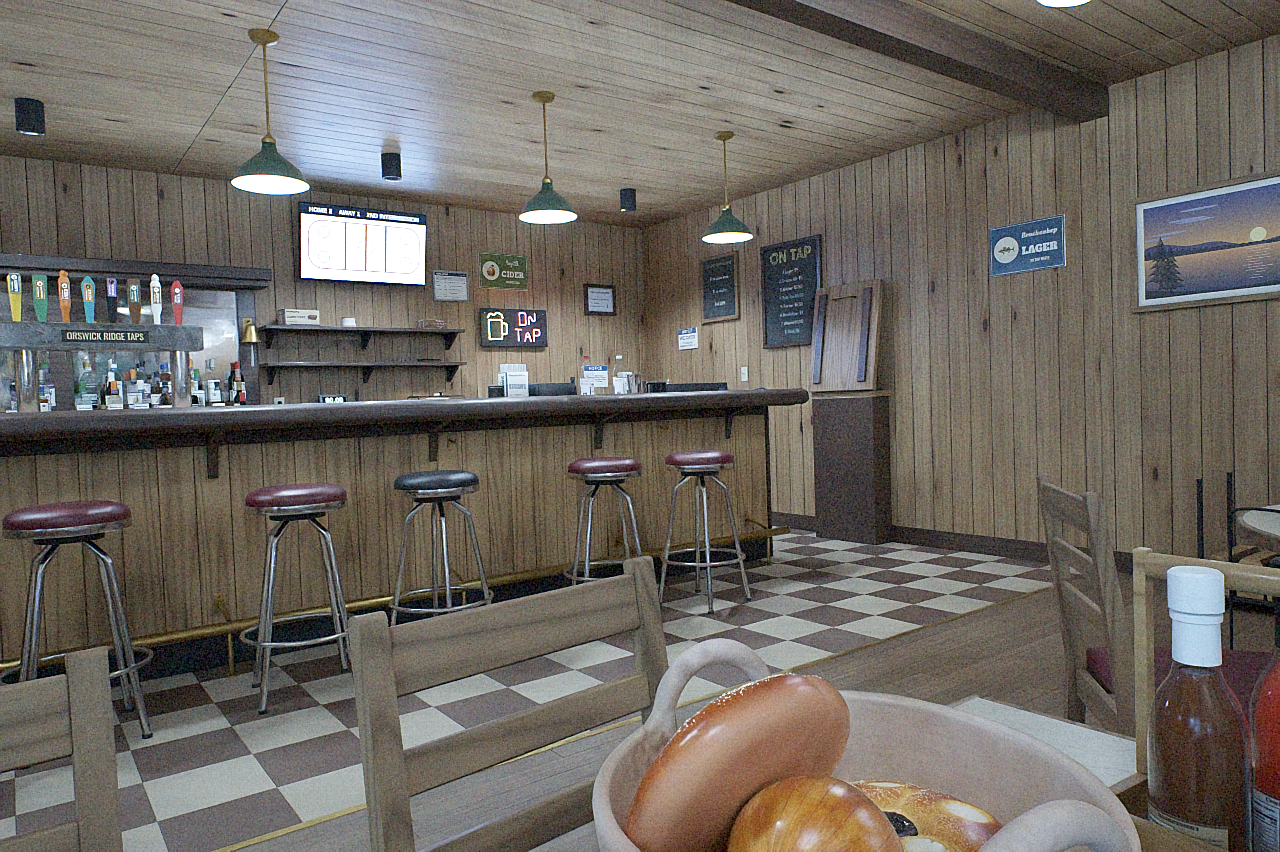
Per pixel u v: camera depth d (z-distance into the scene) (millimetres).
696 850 402
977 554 5386
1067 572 1912
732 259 7074
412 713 2946
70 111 4457
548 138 5205
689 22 3670
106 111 4478
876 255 5932
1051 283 4955
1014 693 2926
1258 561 3781
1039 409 5049
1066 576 1912
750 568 5208
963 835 432
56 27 3500
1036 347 5045
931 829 442
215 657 3570
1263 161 4102
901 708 548
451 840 863
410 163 5630
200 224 5796
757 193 6821
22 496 3185
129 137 4904
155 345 3497
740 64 4154
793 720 390
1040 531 5080
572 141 5282
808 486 6541
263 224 6039
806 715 395
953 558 5286
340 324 6367
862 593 4457
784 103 4735
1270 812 494
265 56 3640
